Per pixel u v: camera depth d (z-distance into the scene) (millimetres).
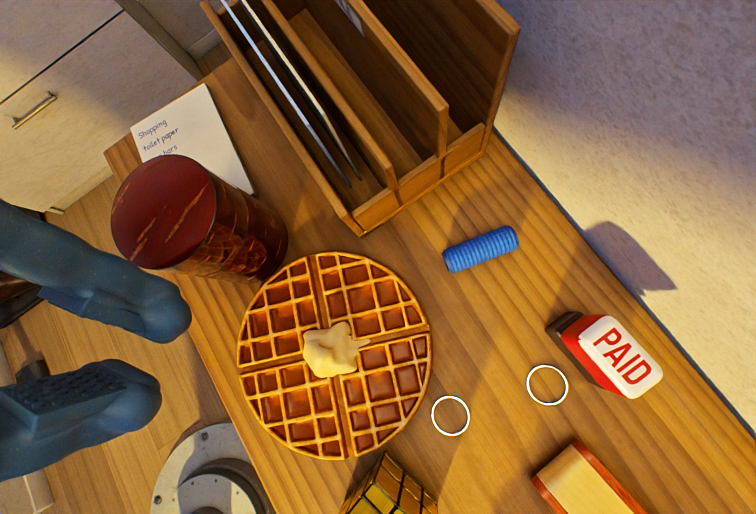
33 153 1141
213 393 1188
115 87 1111
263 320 324
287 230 347
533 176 323
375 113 338
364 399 296
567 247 300
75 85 1043
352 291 313
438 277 314
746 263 179
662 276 245
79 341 1312
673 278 236
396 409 290
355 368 297
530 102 258
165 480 1119
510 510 275
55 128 1114
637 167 205
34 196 1270
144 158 380
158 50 1090
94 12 924
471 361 298
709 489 255
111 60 1041
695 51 140
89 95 1088
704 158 165
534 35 214
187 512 996
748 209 161
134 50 1053
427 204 327
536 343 291
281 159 361
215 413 1175
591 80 196
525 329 295
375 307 305
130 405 127
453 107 302
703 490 256
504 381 291
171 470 1121
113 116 1186
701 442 261
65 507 1212
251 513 965
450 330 305
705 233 190
